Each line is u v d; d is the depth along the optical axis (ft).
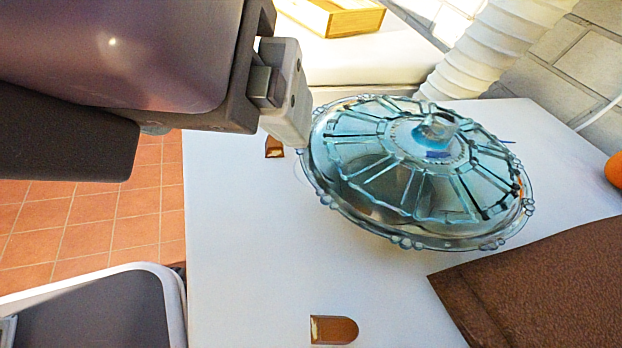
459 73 1.403
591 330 0.625
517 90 1.671
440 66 1.499
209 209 0.747
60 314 2.015
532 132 1.294
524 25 1.161
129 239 3.203
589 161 1.206
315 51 1.500
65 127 0.185
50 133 0.177
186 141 0.902
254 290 0.627
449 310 0.654
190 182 0.796
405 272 0.716
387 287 0.681
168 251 3.183
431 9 2.194
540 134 1.294
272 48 0.275
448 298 0.641
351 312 0.628
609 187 1.103
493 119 1.317
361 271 0.698
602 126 1.323
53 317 1.996
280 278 0.654
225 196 0.783
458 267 0.733
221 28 0.169
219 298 0.604
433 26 2.205
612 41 1.239
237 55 0.205
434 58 1.701
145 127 0.496
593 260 0.754
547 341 0.588
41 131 0.172
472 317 0.615
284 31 1.611
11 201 3.280
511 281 0.671
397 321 0.631
